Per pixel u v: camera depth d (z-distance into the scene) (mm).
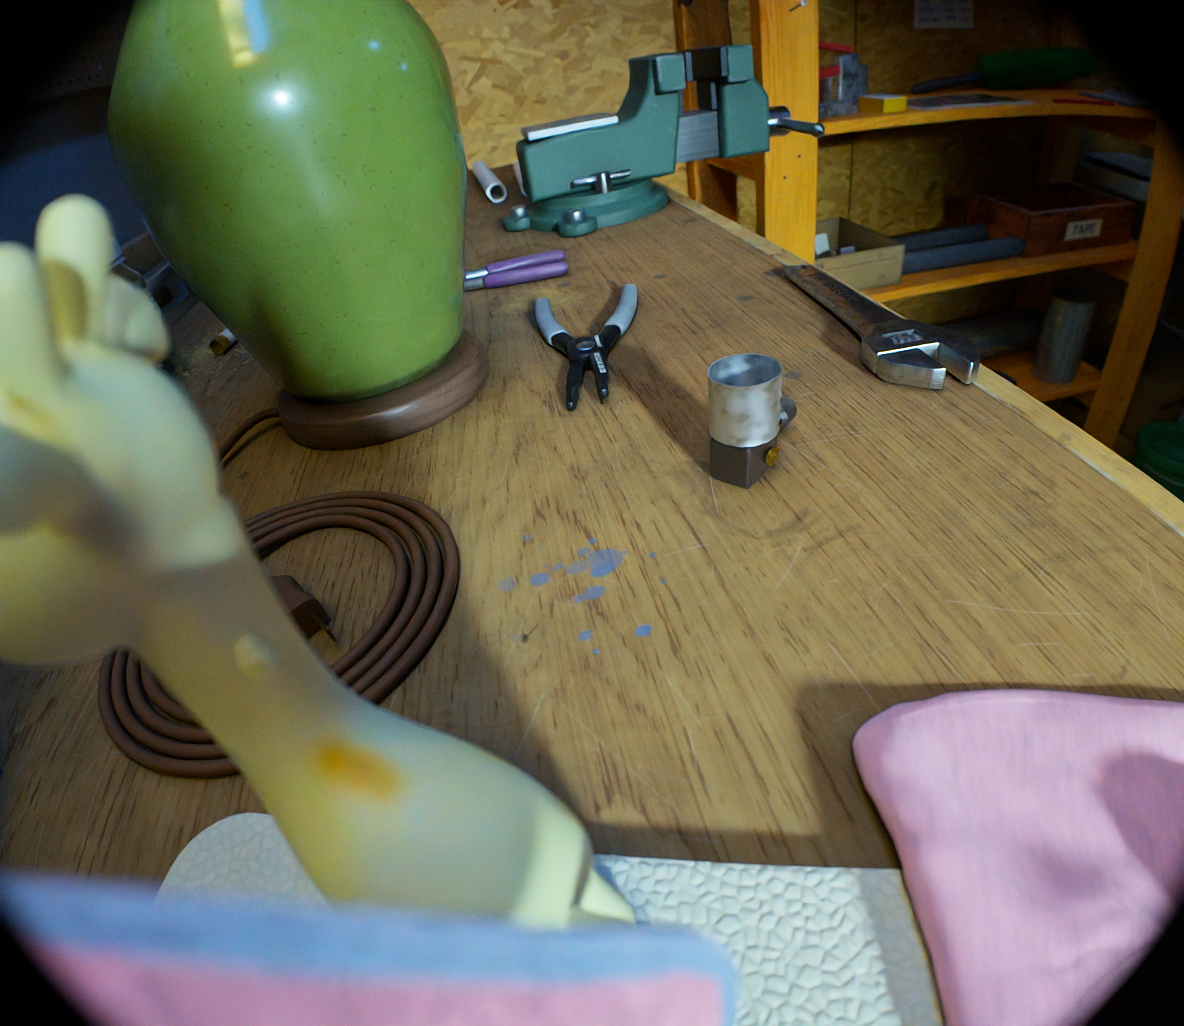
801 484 256
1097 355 1619
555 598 228
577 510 267
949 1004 105
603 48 1031
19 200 476
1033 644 179
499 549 255
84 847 173
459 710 196
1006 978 103
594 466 291
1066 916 109
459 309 352
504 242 644
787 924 131
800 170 881
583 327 425
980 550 212
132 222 680
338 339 300
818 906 132
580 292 482
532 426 330
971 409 279
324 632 233
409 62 248
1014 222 1120
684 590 221
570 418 330
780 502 250
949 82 1063
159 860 167
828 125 883
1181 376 1576
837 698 178
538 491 282
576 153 614
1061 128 1199
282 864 159
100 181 619
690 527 247
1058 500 224
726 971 52
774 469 267
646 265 509
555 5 975
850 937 126
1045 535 212
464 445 326
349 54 227
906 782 141
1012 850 127
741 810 157
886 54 1107
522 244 625
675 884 142
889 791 141
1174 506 211
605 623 215
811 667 188
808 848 147
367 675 206
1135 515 211
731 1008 54
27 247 486
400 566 247
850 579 212
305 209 248
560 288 497
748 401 233
